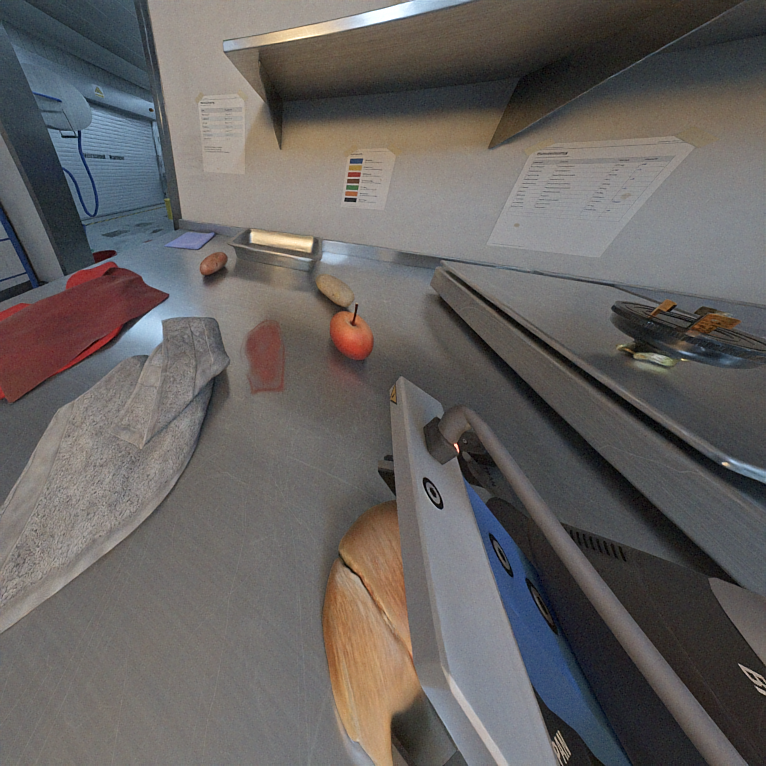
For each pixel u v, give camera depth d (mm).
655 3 275
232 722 122
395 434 122
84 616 141
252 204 734
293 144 617
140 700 125
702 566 180
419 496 93
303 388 251
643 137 418
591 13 277
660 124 409
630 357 234
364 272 535
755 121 389
